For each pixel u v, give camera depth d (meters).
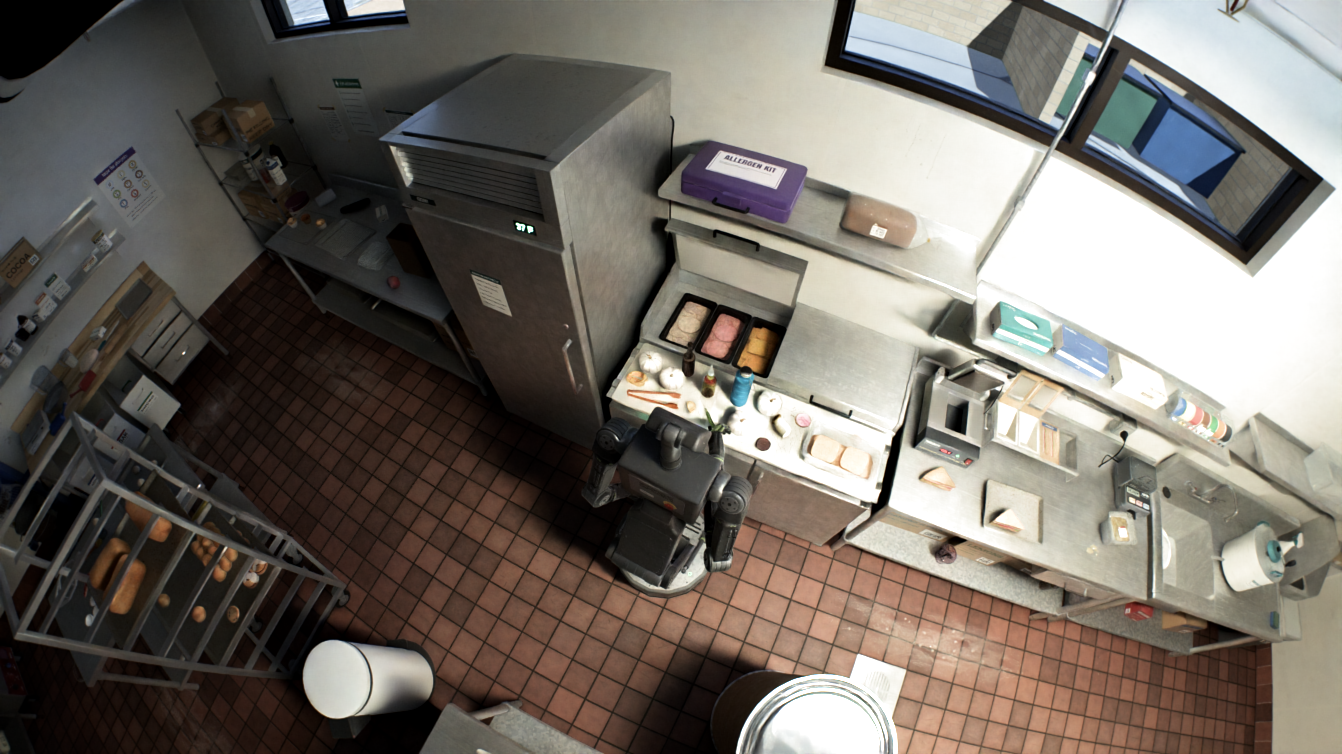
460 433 2.917
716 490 1.424
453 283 1.828
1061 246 1.361
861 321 2.125
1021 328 1.462
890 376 1.952
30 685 1.403
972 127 1.235
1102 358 1.400
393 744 1.874
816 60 1.306
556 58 1.621
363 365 3.196
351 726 1.423
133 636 1.000
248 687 1.900
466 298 1.882
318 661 1.526
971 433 1.816
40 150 1.434
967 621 2.277
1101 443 1.862
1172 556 1.804
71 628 1.167
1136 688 1.878
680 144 1.795
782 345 2.042
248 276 3.688
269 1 1.902
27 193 1.448
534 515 2.643
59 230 1.770
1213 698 1.688
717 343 2.205
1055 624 2.205
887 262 1.475
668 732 2.017
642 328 2.125
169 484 1.692
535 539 2.564
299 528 2.496
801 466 1.856
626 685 2.149
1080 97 0.949
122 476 1.657
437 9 1.619
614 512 2.667
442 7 1.604
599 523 2.629
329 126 2.562
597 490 1.677
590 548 2.548
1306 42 0.351
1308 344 0.899
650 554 1.750
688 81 1.554
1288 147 0.622
